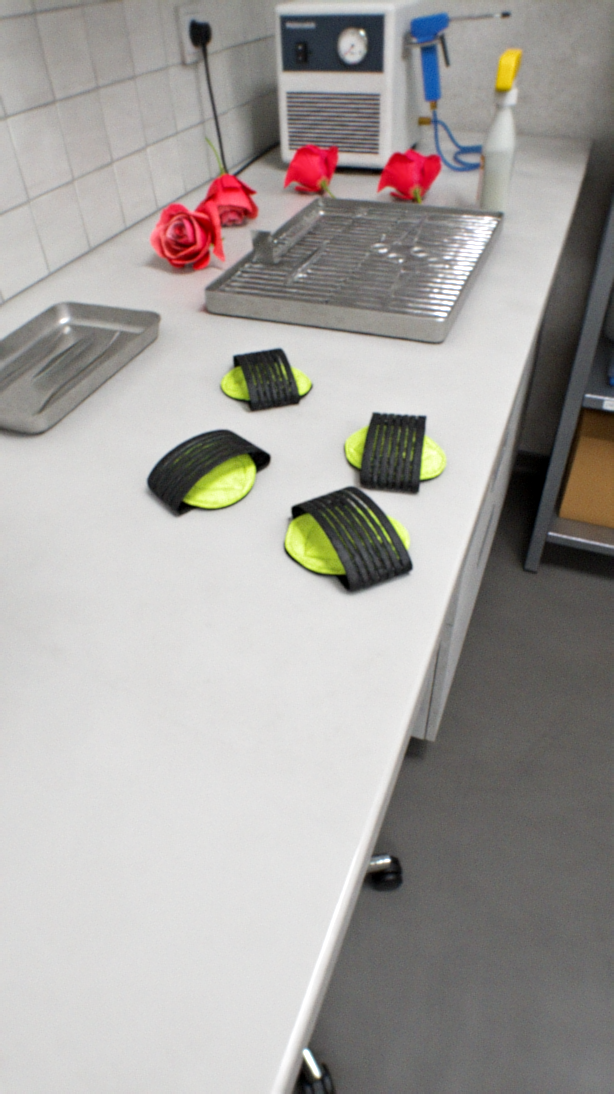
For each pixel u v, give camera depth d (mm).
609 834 1235
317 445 614
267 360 676
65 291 911
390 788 389
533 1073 976
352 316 761
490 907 1153
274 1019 292
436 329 735
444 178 1235
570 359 1778
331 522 491
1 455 626
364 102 1174
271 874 339
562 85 1395
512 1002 1046
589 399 1380
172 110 1125
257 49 1330
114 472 598
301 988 301
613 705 1437
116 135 1013
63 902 333
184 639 455
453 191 1172
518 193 1152
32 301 891
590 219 1544
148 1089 275
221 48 1213
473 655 1553
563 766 1340
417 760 1366
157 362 746
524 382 1416
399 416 595
